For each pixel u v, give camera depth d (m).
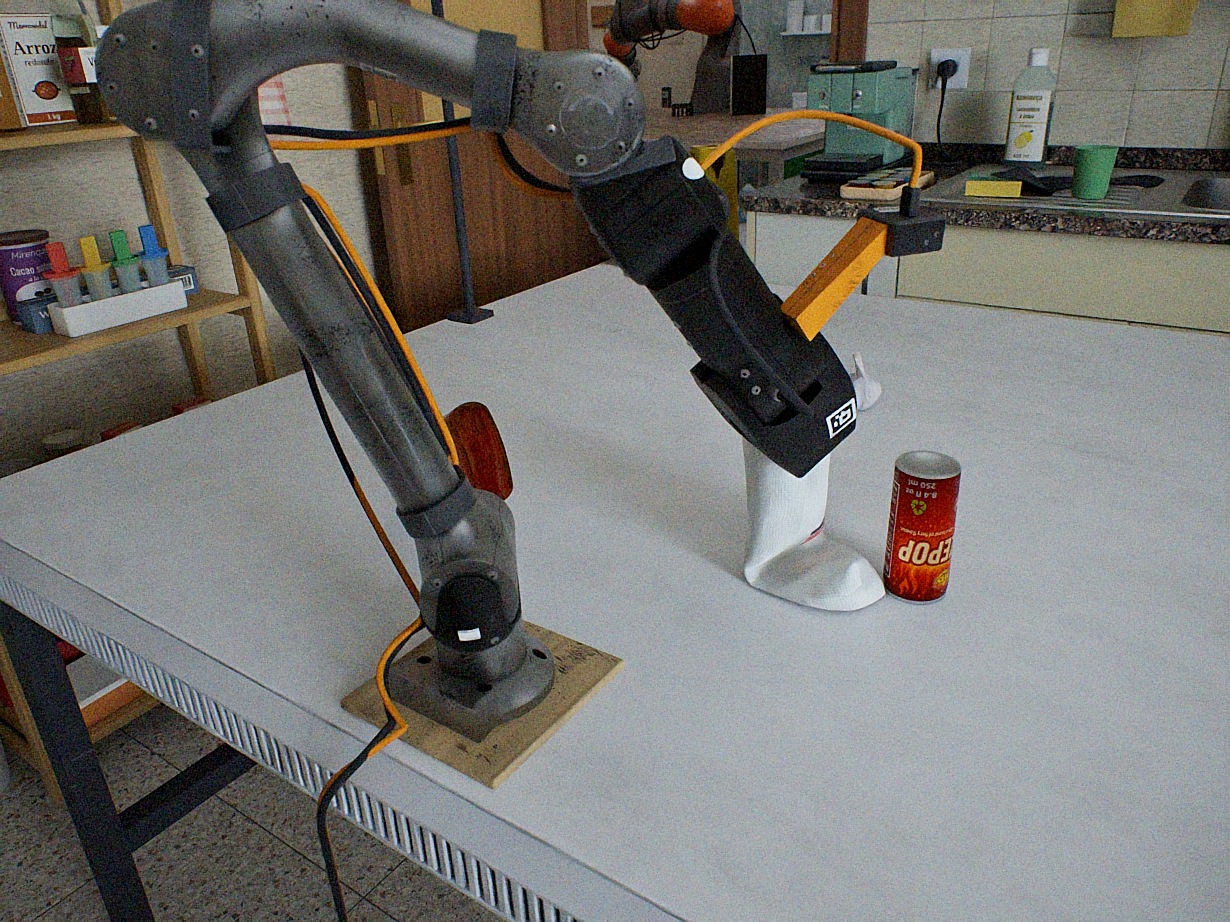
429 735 0.641
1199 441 1.046
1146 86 1.887
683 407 1.209
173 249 1.843
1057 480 0.973
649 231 0.539
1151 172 1.845
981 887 0.520
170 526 0.963
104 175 1.767
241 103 0.506
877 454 1.051
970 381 1.251
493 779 0.600
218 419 1.241
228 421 1.232
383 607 0.807
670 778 0.607
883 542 0.871
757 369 0.612
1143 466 0.994
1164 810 0.565
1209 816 0.559
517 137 2.470
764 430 0.644
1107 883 0.519
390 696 0.650
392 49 0.496
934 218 0.598
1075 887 0.518
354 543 0.913
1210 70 1.818
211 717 0.730
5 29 1.497
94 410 1.844
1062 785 0.587
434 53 0.499
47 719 1.150
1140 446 1.040
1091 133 1.973
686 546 0.880
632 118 0.511
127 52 0.466
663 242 0.545
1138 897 0.510
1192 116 1.861
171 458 1.127
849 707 0.662
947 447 1.060
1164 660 0.695
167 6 0.464
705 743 0.635
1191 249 1.452
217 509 0.995
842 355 1.373
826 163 1.906
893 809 0.575
